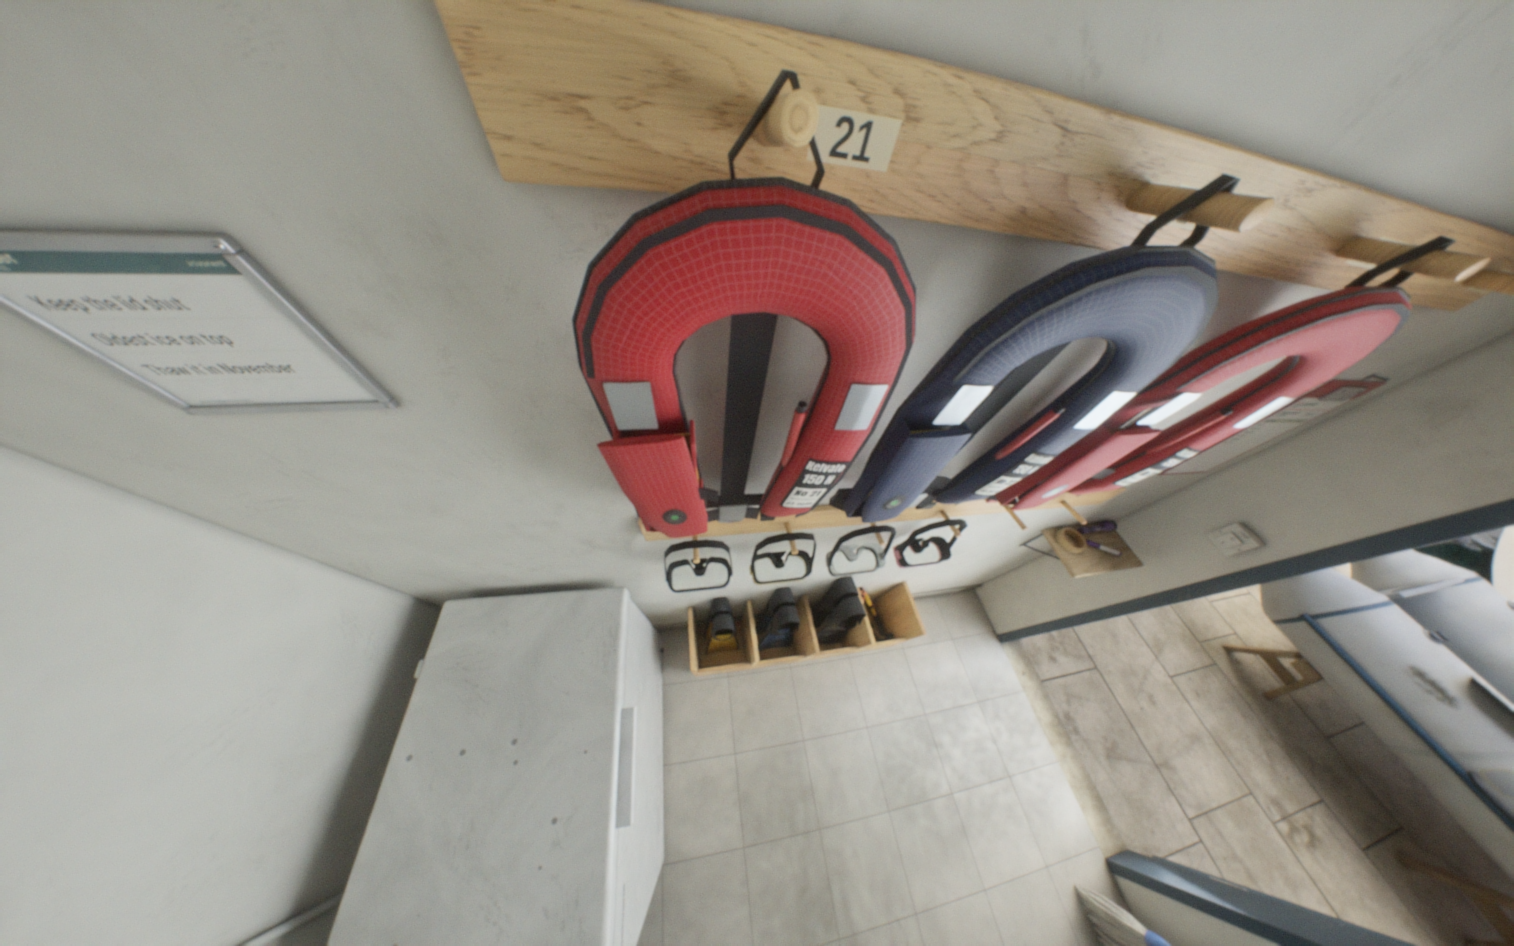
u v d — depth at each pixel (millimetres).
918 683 1645
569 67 184
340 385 342
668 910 1100
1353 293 318
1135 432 473
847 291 240
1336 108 253
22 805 330
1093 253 342
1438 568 1621
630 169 228
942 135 233
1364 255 333
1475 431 595
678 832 1227
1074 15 200
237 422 363
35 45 152
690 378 419
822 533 907
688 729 1431
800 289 235
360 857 573
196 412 334
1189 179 273
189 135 187
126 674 412
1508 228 369
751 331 311
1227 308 428
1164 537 1101
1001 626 1802
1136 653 1853
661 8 171
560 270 293
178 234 220
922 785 1396
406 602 878
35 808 337
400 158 215
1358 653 1368
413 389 368
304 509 515
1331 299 322
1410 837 1430
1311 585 1520
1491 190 326
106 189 198
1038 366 400
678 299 229
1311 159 284
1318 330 336
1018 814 1363
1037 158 251
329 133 199
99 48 156
